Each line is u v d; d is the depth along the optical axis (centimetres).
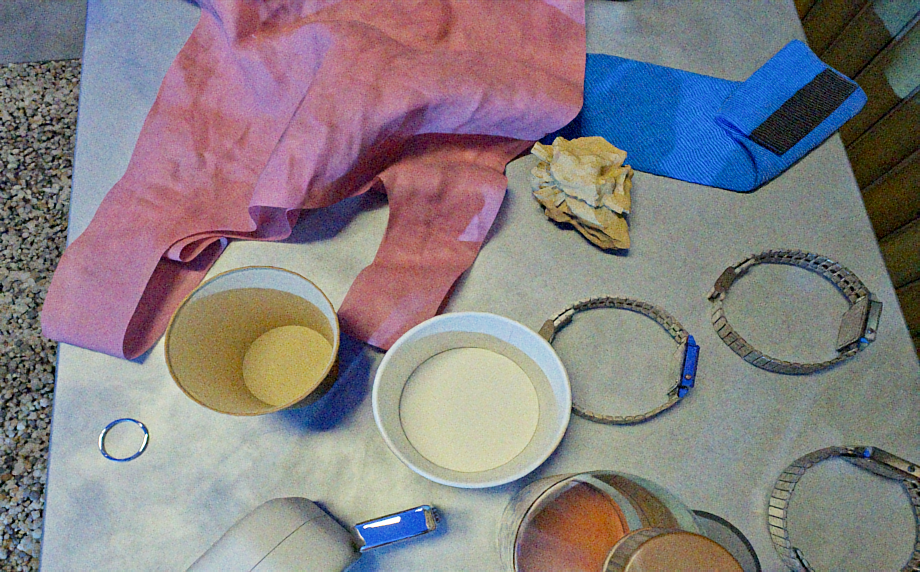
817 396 39.4
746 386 39.6
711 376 39.8
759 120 44.2
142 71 46.7
